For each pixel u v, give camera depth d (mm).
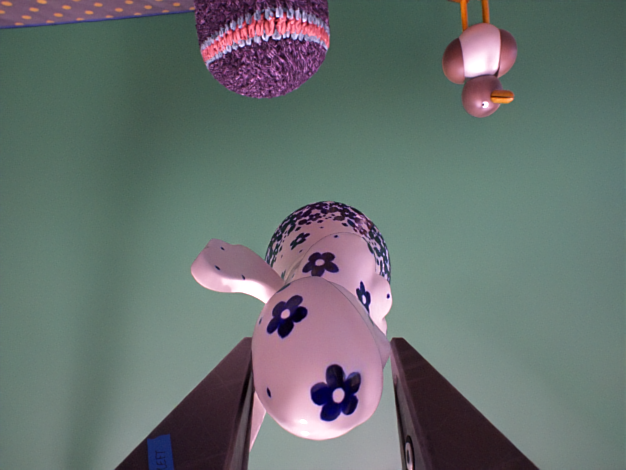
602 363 602
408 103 503
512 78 521
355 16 479
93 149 450
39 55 430
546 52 524
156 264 478
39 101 436
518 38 515
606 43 536
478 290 552
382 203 514
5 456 478
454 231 535
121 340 482
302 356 78
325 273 119
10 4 377
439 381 94
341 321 83
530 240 555
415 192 519
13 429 475
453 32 500
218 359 505
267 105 475
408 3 487
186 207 475
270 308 91
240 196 484
